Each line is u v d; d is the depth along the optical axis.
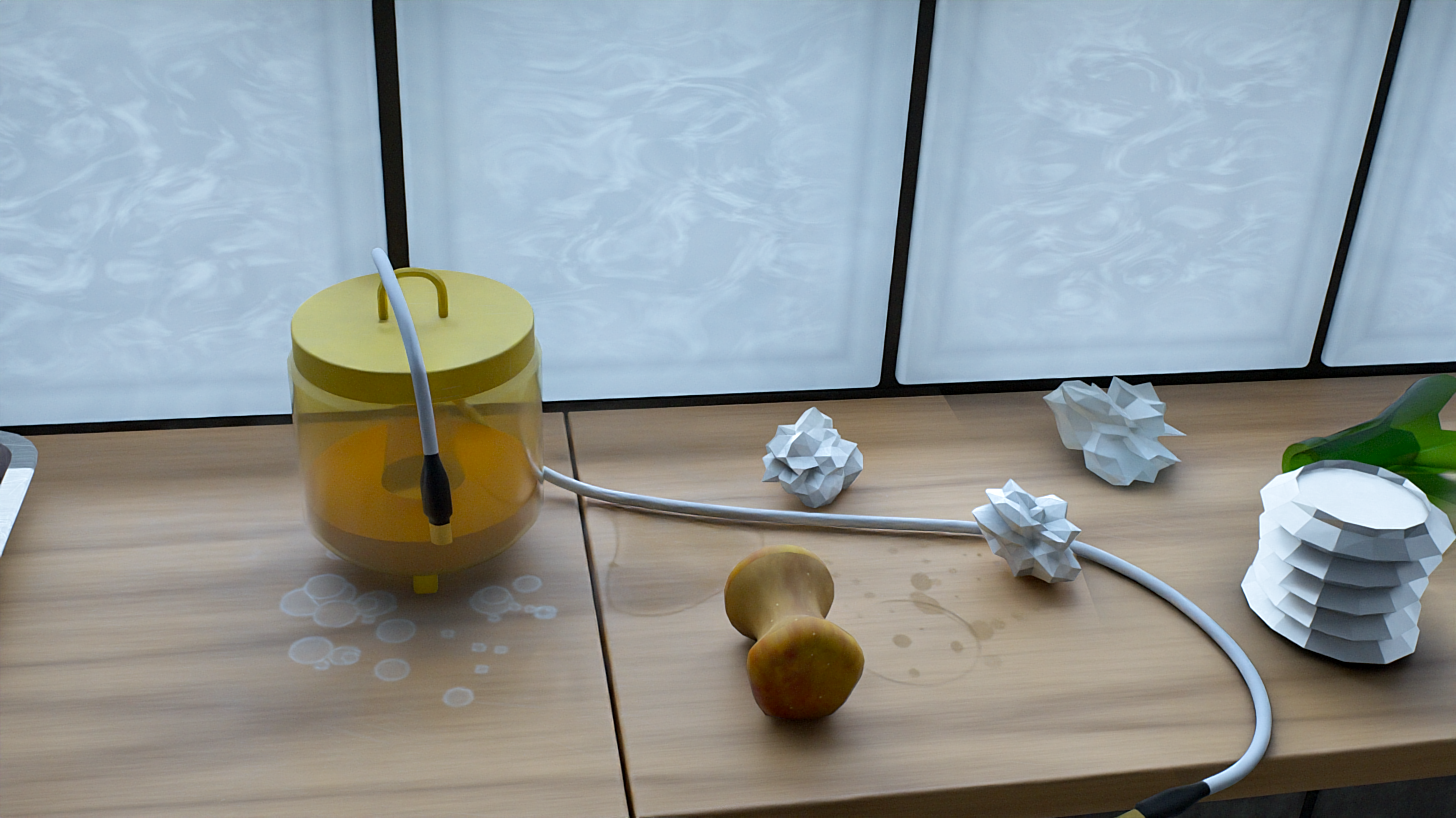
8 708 0.556
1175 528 0.701
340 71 0.670
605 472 0.722
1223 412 0.803
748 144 0.720
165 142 0.672
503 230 0.720
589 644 0.606
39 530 0.658
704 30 0.689
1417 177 0.791
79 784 0.523
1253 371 0.843
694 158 0.719
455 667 0.590
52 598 0.616
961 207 0.756
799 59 0.704
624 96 0.698
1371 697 0.597
